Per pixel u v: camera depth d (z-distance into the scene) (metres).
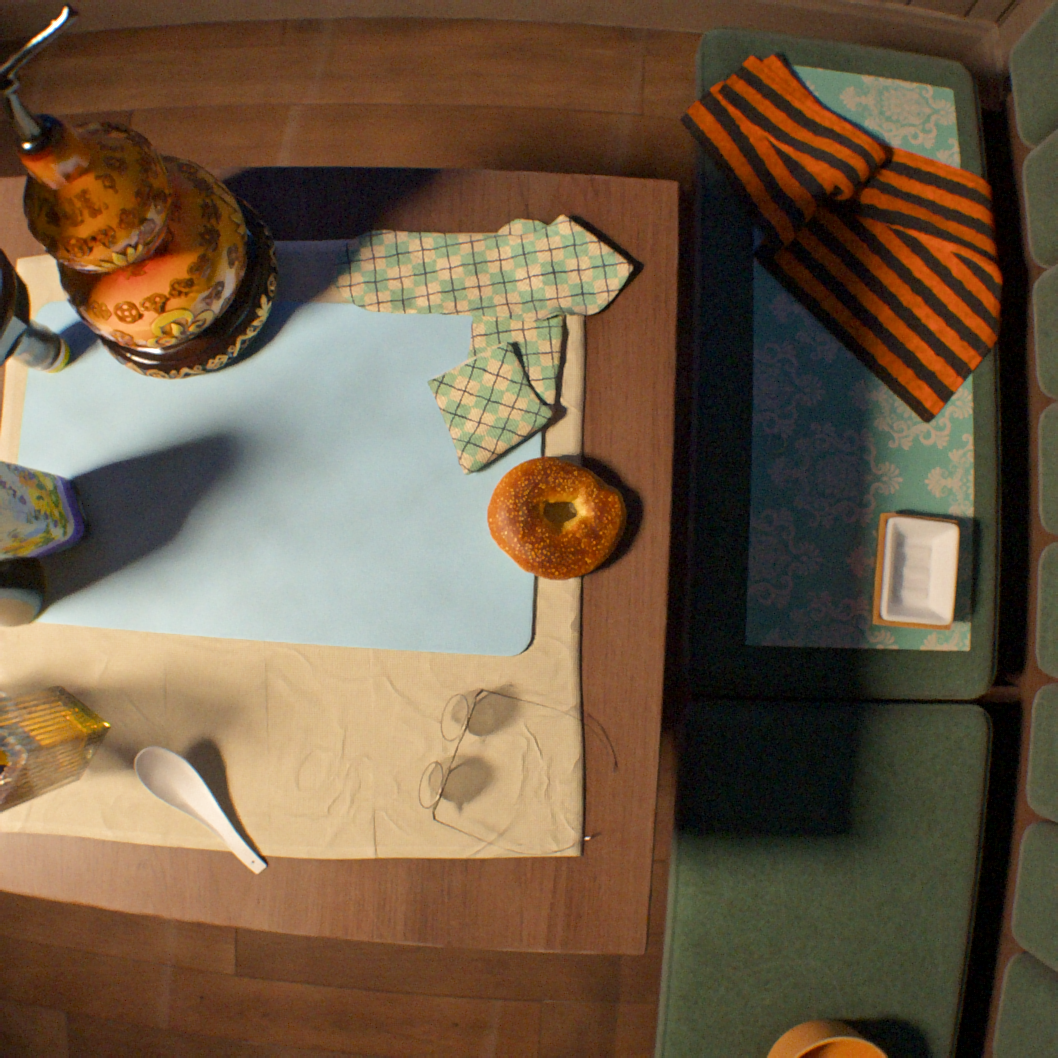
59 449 0.739
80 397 0.743
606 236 0.765
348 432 0.744
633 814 0.732
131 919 1.439
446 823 0.727
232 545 0.736
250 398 0.745
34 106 1.539
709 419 1.054
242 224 0.668
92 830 0.721
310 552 0.737
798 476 1.045
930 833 1.019
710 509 1.045
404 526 0.740
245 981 1.436
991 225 1.079
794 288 1.057
